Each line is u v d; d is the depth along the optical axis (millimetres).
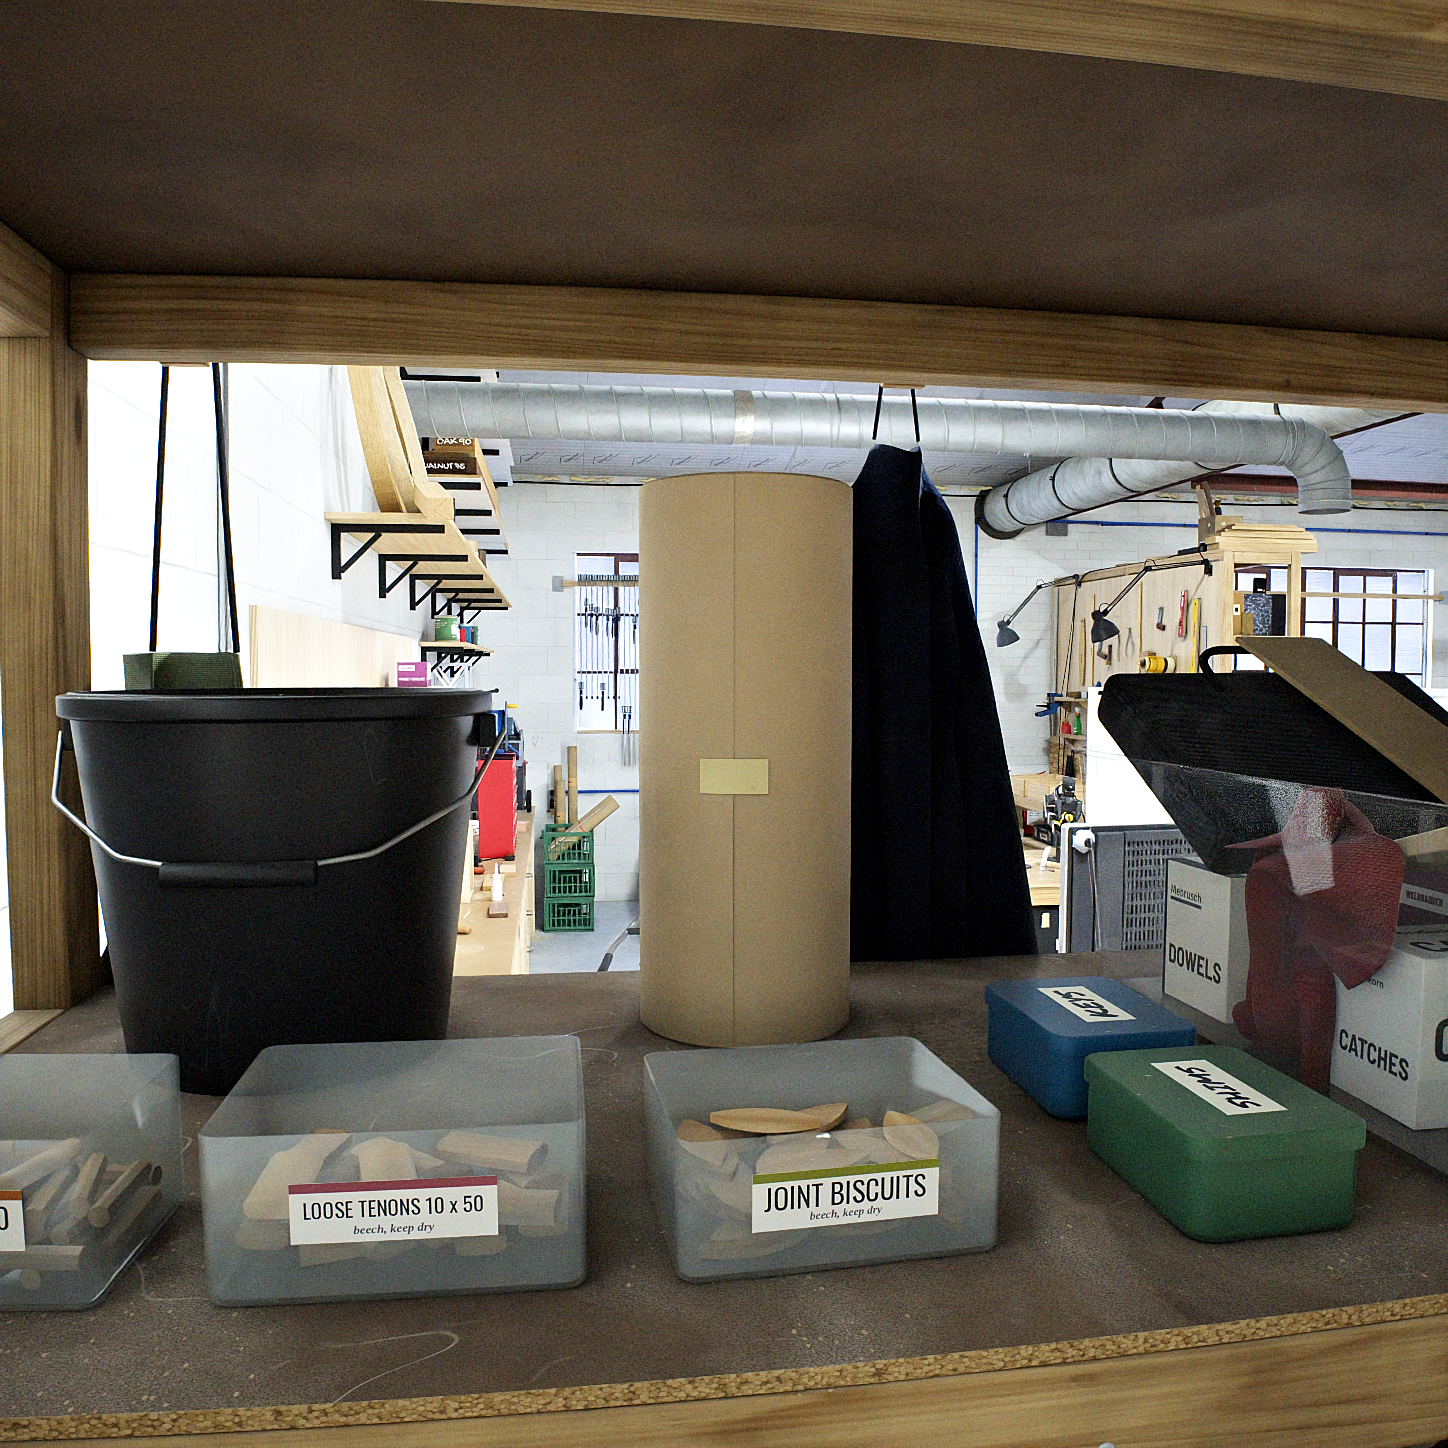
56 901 876
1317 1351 460
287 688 925
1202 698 948
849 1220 499
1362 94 601
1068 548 9560
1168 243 831
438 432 4206
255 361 933
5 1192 450
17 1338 436
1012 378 996
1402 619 10164
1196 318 1011
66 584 884
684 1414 421
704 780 793
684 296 947
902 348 976
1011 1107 691
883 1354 438
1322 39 442
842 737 828
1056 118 641
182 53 564
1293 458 4690
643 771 841
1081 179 723
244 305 897
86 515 923
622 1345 444
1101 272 897
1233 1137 513
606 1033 836
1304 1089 570
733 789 789
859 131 661
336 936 707
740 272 906
